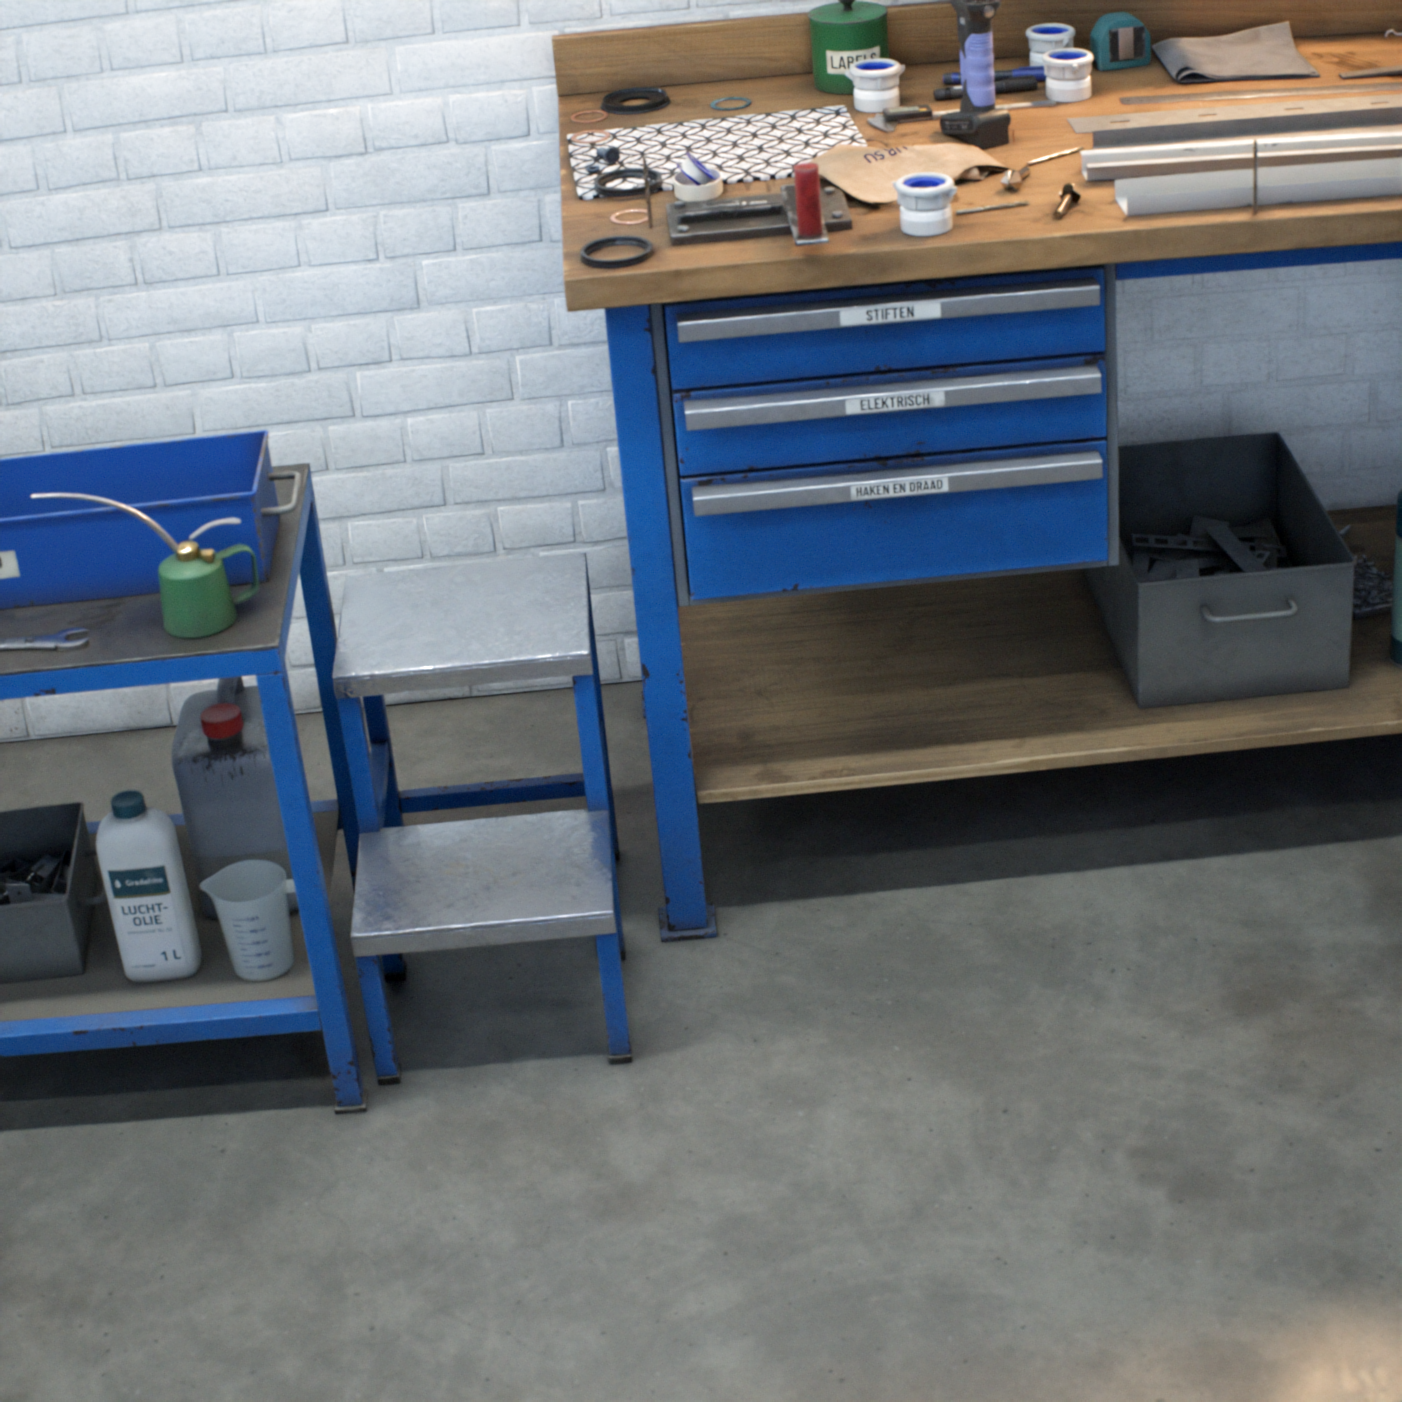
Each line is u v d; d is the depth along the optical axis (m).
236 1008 3.029
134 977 3.078
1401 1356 2.596
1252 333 3.714
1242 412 3.770
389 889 3.094
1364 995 3.124
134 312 3.602
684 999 3.235
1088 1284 2.736
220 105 3.467
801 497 3.017
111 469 3.014
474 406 3.704
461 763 3.762
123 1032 3.017
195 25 3.410
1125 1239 2.791
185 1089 3.148
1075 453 3.037
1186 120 3.187
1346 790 3.518
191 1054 3.209
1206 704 3.345
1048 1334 2.676
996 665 3.474
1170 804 3.524
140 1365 2.732
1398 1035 3.051
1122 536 3.671
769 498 3.016
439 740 3.823
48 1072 3.195
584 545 3.818
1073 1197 2.858
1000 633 3.548
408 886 3.097
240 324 3.622
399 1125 3.061
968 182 3.041
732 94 3.408
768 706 3.428
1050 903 3.349
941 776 3.270
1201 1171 2.876
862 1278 2.775
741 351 2.959
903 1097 3.035
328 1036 3.035
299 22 3.419
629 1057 3.127
